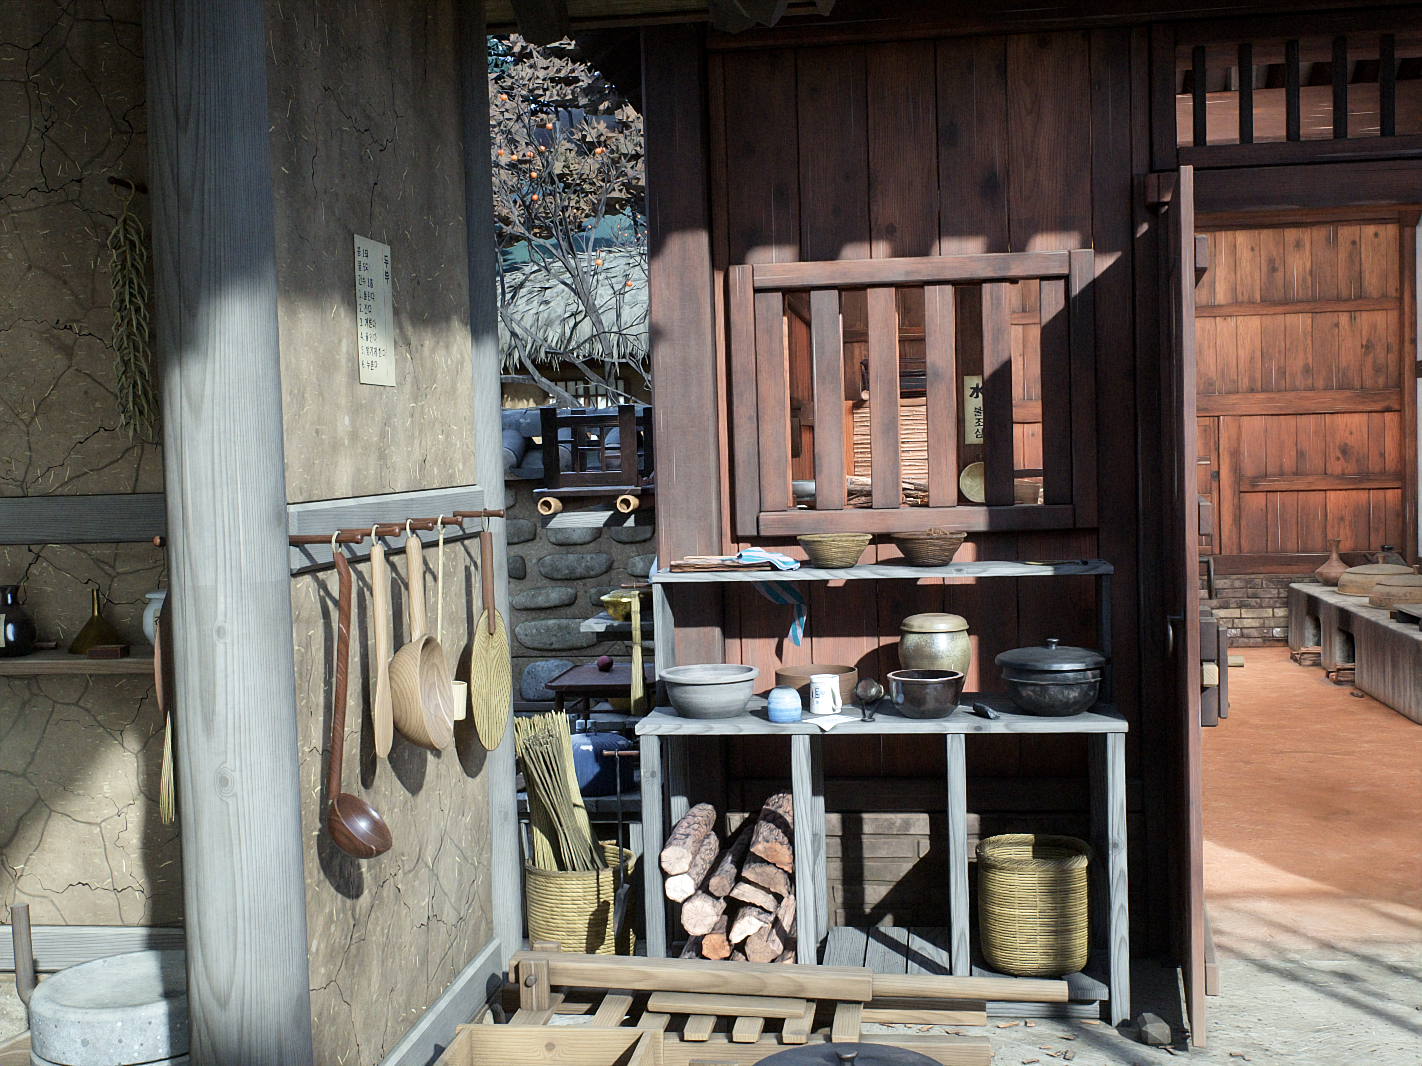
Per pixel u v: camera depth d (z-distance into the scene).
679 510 4.711
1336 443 10.976
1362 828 6.016
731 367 4.704
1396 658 8.390
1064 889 4.124
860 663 4.742
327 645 2.250
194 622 1.984
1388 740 7.672
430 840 2.681
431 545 2.723
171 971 2.825
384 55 2.543
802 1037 2.582
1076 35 4.557
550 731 4.424
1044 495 4.628
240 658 1.986
